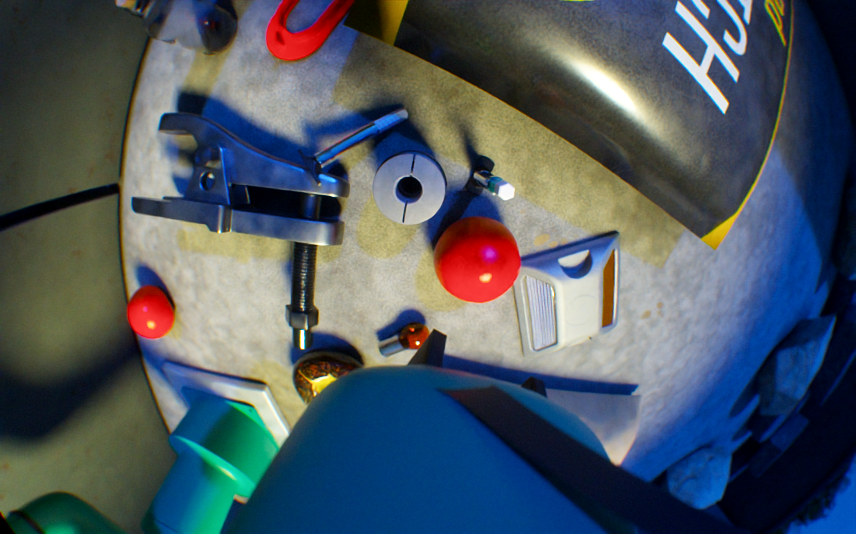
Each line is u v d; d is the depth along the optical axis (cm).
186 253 20.1
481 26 10.9
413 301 22.4
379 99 17.7
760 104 10.3
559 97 12.7
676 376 29.2
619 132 13.1
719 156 12.1
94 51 8.2
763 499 41.4
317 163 15.7
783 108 17.8
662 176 14.2
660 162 13.5
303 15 15.1
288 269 21.0
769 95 10.1
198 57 15.0
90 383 13.7
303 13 15.1
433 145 18.9
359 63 16.8
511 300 22.8
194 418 20.1
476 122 18.5
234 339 23.1
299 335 18.1
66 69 6.4
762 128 11.0
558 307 21.1
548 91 12.7
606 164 15.1
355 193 19.6
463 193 20.0
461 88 17.8
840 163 20.5
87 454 10.0
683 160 12.7
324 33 15.6
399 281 21.8
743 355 31.2
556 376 26.2
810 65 15.1
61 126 8.0
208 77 15.7
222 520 14.1
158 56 14.1
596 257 20.4
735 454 60.6
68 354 11.0
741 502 51.5
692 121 11.3
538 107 13.6
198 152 12.9
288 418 26.9
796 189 21.5
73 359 11.7
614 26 9.5
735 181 12.9
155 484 22.5
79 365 12.4
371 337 23.3
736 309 26.7
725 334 28.0
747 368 33.3
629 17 9.2
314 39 15.6
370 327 23.0
